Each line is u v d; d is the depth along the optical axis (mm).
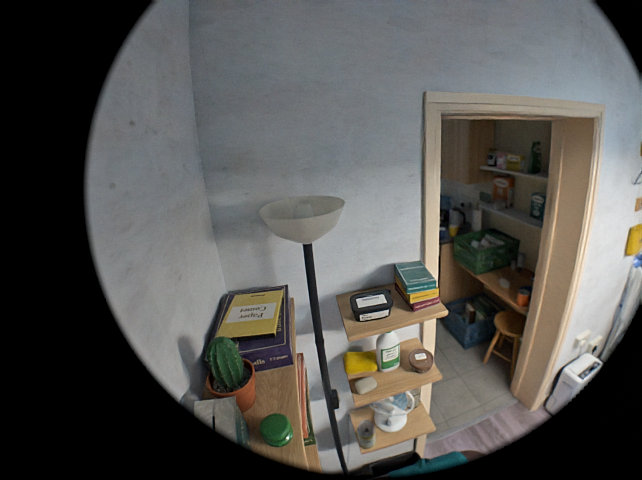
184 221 511
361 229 823
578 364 1382
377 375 817
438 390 1806
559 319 1337
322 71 694
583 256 1221
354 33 698
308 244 638
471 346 2206
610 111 1109
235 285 735
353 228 814
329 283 826
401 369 838
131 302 290
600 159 1115
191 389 389
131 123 339
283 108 683
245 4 600
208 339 533
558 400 1377
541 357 1456
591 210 1167
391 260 880
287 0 629
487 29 820
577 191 1208
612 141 1154
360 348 917
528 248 2111
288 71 668
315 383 891
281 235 564
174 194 477
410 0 725
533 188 2015
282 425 356
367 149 777
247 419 387
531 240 2075
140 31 339
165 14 429
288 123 695
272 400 434
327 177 757
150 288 348
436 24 764
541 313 1465
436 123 818
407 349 926
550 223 1371
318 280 813
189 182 558
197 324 493
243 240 718
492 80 863
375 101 755
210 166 655
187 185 545
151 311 337
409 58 760
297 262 780
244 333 520
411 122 803
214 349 379
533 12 864
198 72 601
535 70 914
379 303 725
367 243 839
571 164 1227
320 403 919
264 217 551
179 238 478
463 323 2171
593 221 1217
